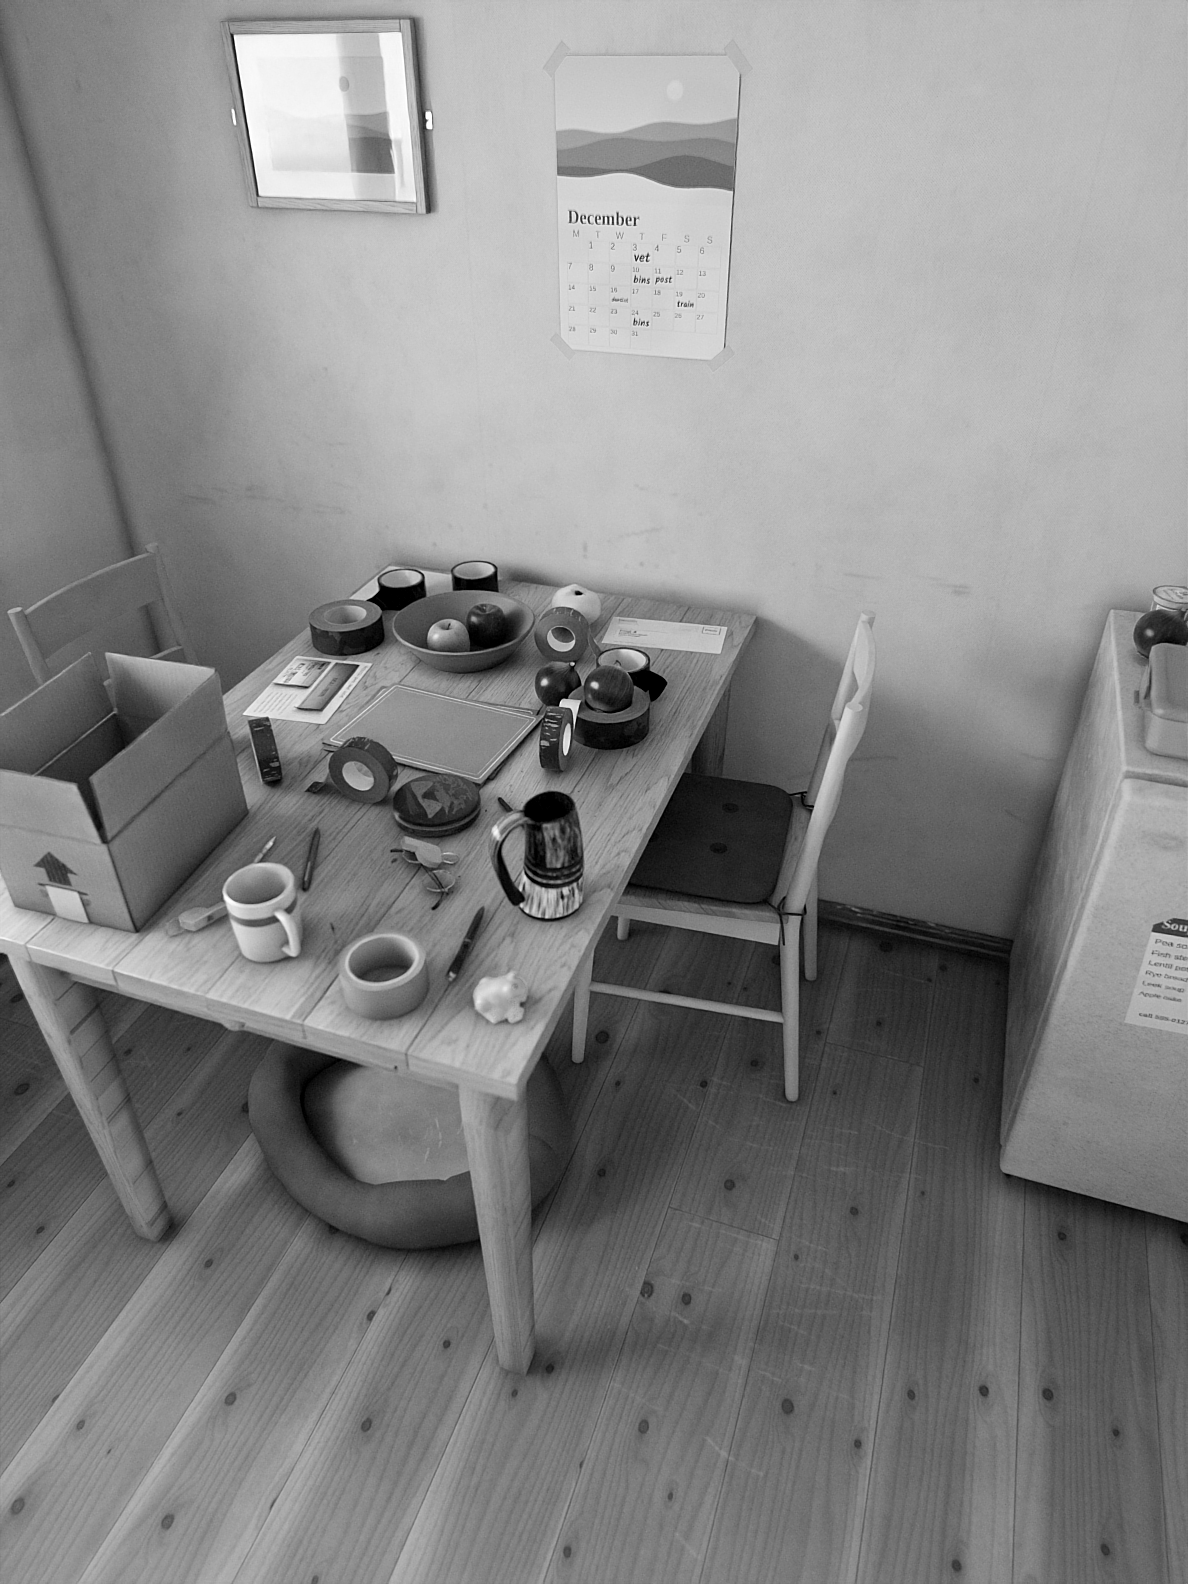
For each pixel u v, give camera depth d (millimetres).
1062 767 2084
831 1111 2046
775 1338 1694
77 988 1525
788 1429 1584
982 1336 1694
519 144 1807
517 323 1972
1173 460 1735
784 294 1795
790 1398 1620
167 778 1385
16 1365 1670
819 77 1617
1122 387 1703
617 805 1596
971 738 2115
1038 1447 1561
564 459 2085
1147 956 1548
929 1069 2126
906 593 2001
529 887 1381
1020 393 1757
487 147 1826
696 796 2052
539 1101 1886
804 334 1818
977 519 1887
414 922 1392
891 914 2411
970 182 1625
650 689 1863
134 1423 1599
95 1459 1559
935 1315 1722
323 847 1521
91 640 2509
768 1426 1588
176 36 1899
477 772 1654
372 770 1565
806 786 2304
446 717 1787
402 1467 1547
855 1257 1804
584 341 1946
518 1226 1436
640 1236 1839
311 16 1808
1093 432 1752
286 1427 1592
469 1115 1310
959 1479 1528
